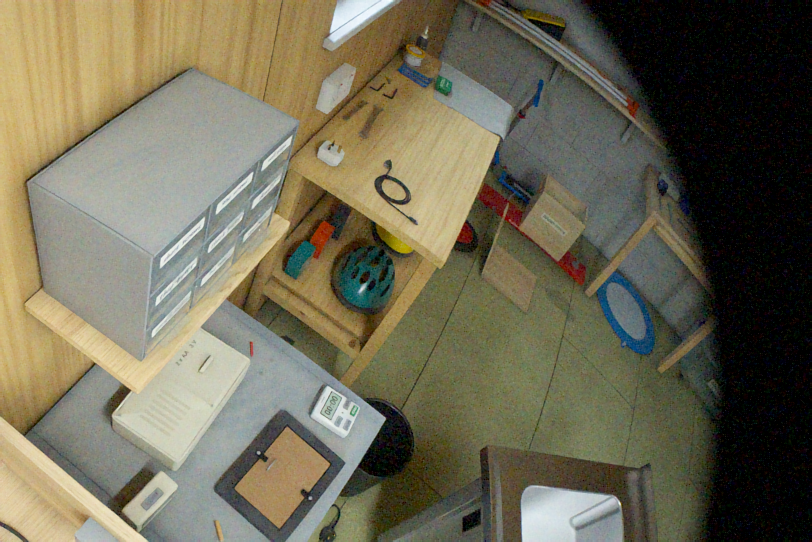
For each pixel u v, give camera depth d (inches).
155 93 24.74
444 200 46.87
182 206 21.41
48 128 21.76
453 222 45.62
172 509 37.89
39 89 19.74
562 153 81.04
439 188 47.59
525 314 81.04
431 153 49.91
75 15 18.13
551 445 70.52
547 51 58.97
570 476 37.02
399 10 48.19
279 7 28.56
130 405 38.88
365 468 71.98
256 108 24.07
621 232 78.89
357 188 47.49
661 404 70.75
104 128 23.70
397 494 70.17
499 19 62.31
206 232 23.25
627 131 62.45
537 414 73.00
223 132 23.30
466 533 43.18
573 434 70.80
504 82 81.58
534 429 71.99
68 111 21.93
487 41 77.65
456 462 71.20
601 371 75.11
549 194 78.68
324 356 79.65
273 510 36.70
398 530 56.13
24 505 37.00
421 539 52.18
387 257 61.28
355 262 61.26
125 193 21.84
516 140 89.18
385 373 77.91
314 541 68.64
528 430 72.04
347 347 62.88
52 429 40.81
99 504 28.36
